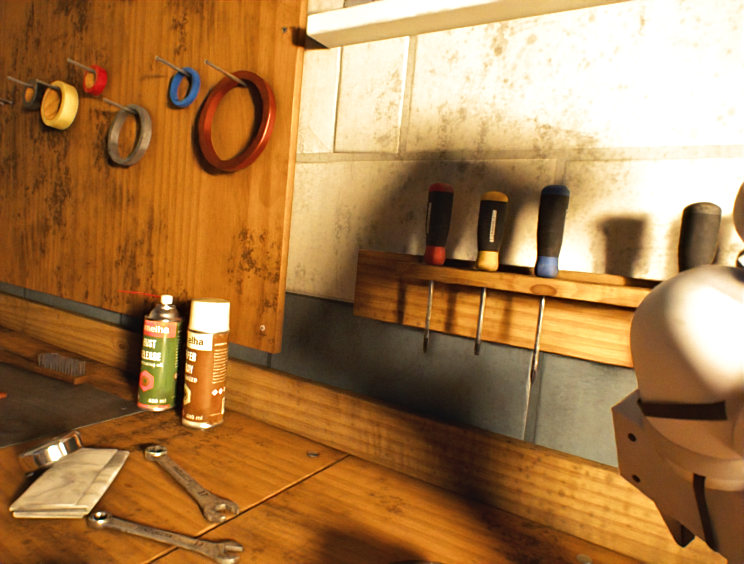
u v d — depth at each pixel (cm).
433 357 72.1
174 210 99.1
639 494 56.1
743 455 24.2
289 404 83.5
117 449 71.9
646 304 27.7
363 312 75.8
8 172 136.5
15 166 134.3
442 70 70.4
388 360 76.2
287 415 83.8
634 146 58.0
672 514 36.7
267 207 85.7
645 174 57.3
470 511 63.8
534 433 64.9
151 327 86.2
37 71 126.7
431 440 69.7
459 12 64.4
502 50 65.8
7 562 47.0
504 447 64.2
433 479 69.7
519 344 63.3
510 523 61.8
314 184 82.9
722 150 53.6
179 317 89.3
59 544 50.2
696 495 30.7
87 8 113.9
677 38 55.4
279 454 75.1
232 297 90.9
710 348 24.4
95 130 113.3
